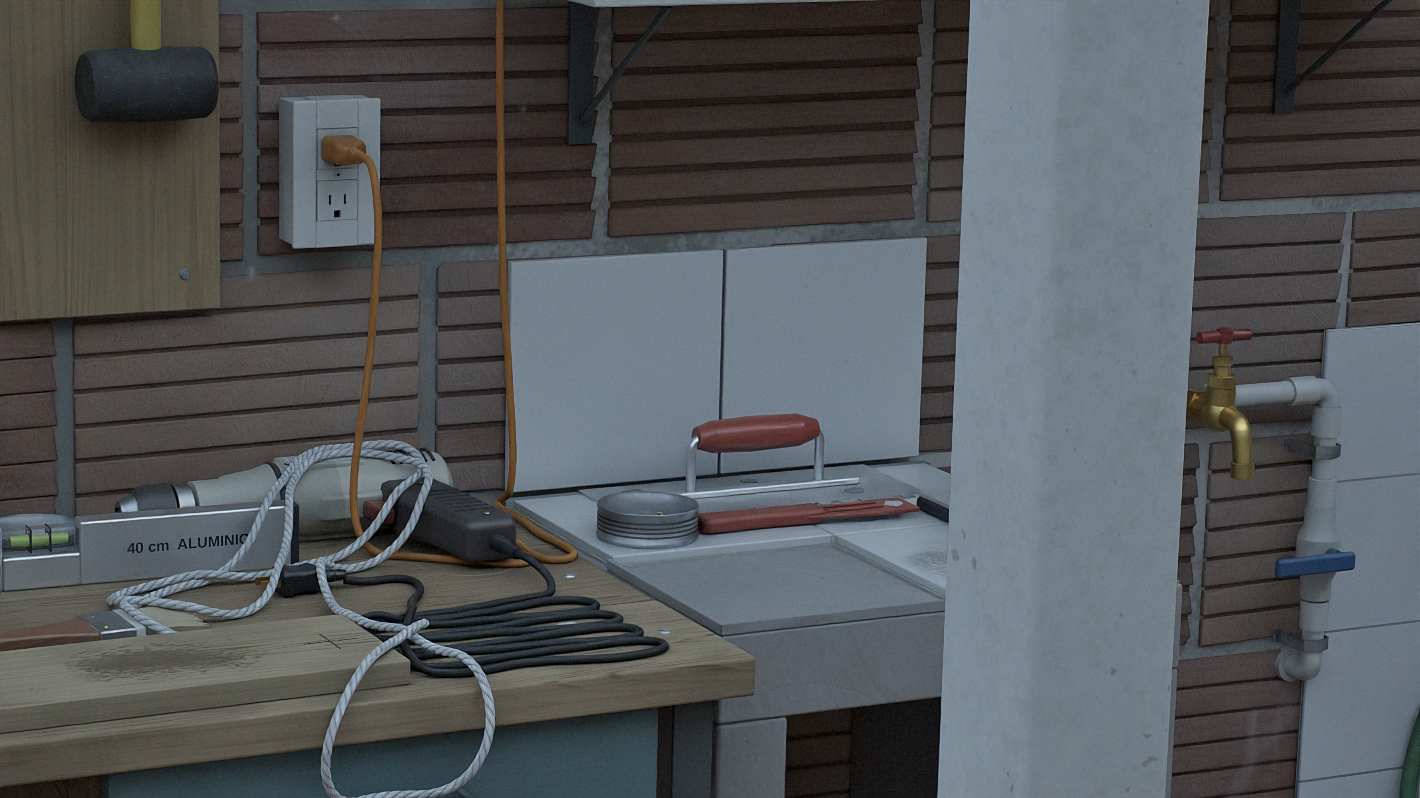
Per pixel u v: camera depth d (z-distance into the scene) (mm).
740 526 2936
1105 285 983
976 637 1022
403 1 2919
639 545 2875
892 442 3198
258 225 2900
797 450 3155
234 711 2421
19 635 2545
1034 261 979
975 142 1003
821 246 3124
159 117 2778
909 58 3141
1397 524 3477
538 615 2659
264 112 2881
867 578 2844
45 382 2844
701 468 3115
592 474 3068
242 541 2772
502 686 2496
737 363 3110
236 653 2493
